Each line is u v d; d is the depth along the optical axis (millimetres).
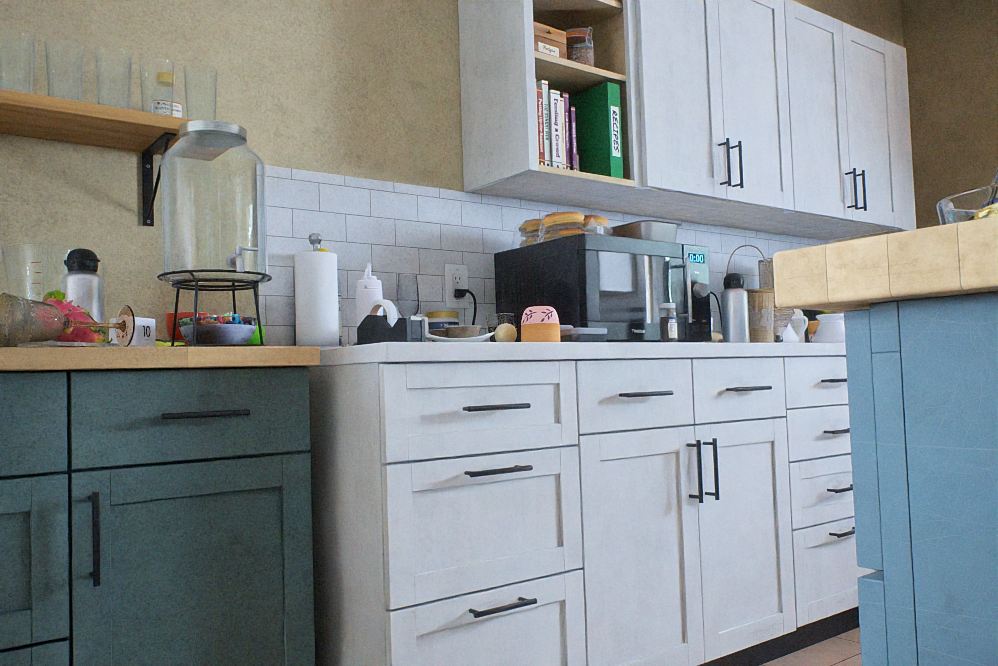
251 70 2128
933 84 4106
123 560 1467
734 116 2792
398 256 2350
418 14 2448
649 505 2033
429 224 2419
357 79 2312
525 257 2320
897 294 493
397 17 2403
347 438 1714
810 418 2453
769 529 2316
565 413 1875
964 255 462
